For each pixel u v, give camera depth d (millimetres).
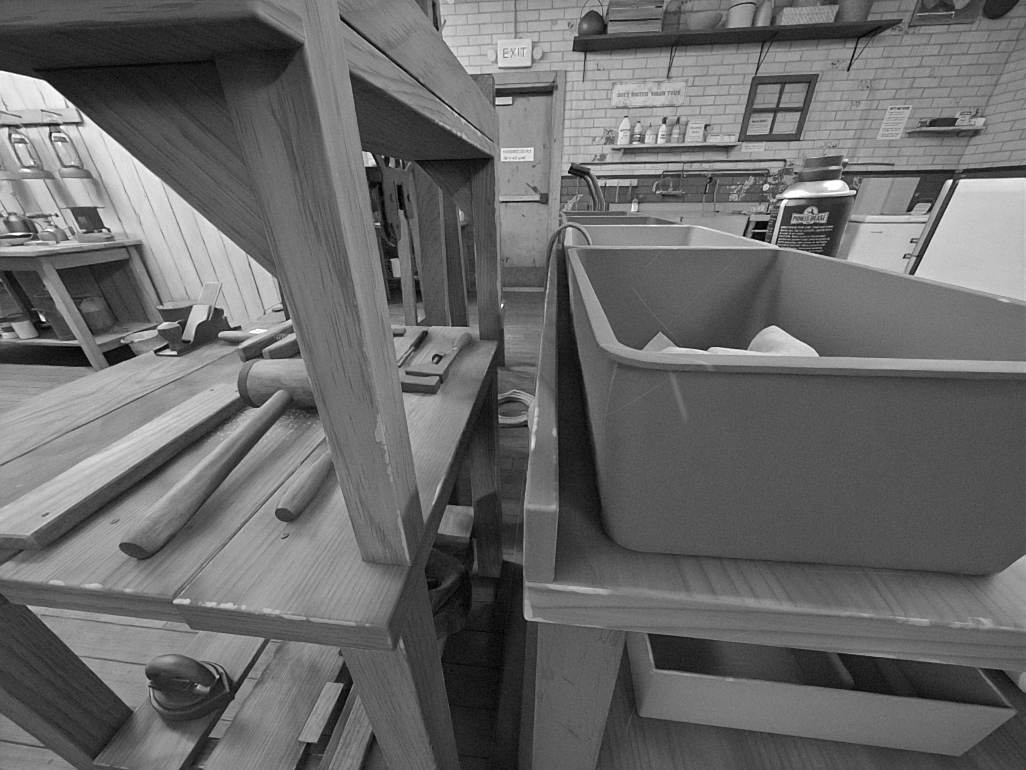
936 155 3570
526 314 3714
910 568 217
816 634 212
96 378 660
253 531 354
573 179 3987
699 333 500
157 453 438
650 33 3165
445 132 380
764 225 3992
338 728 665
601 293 491
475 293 4526
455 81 389
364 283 219
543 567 210
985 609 201
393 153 564
